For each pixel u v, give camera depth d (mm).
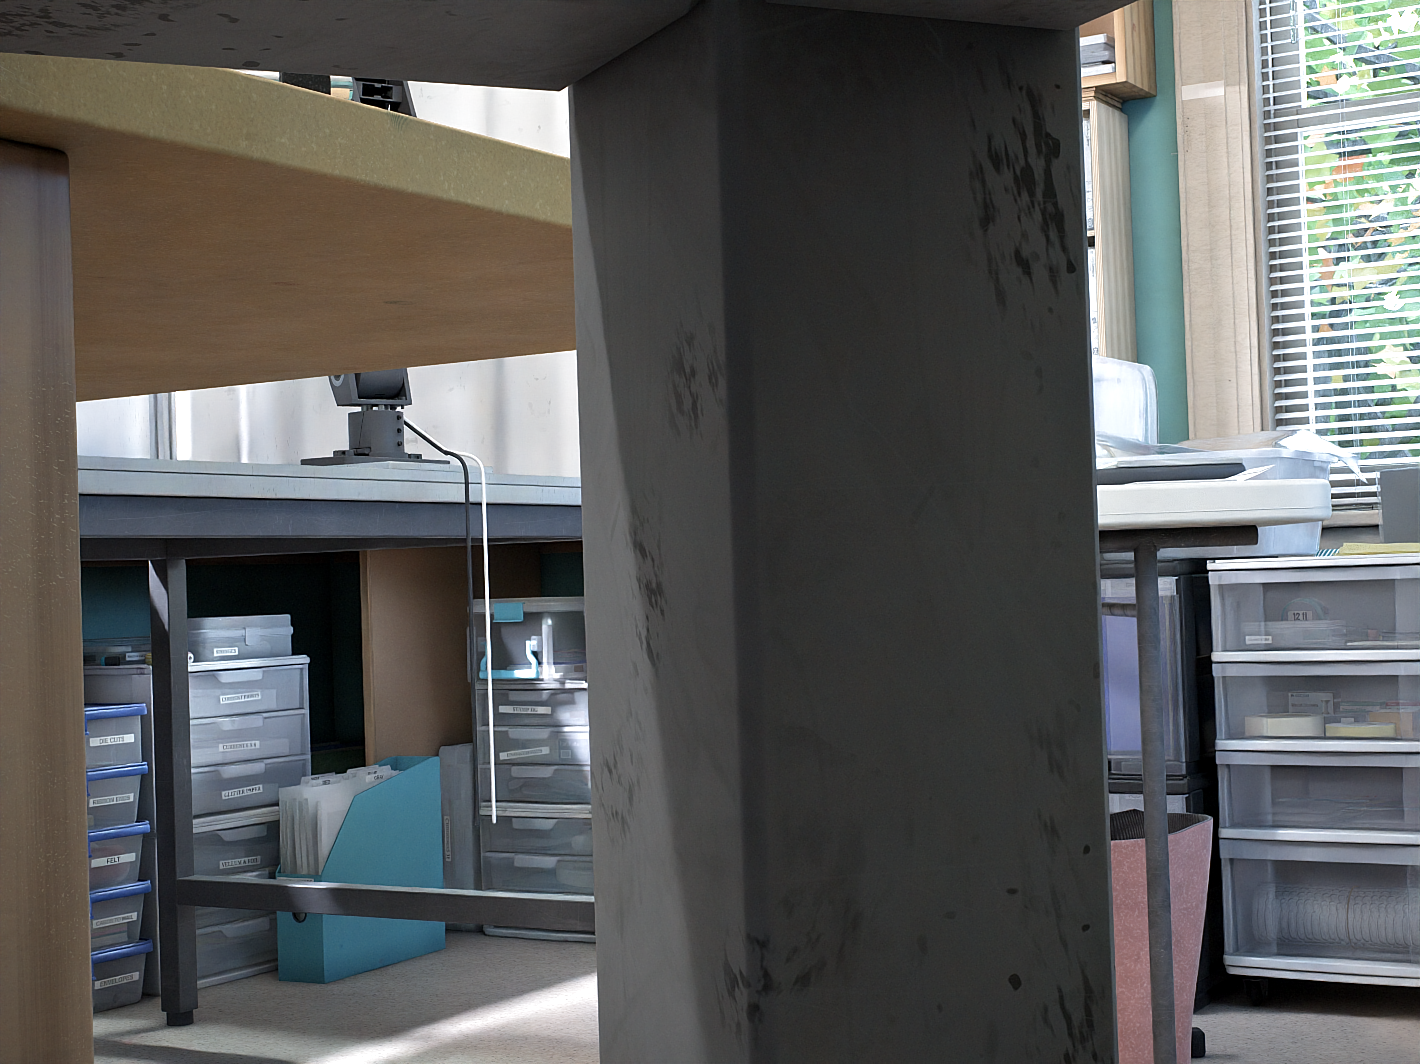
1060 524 179
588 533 195
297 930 3526
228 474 2133
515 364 2952
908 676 173
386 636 3908
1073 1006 178
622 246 187
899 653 172
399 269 917
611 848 192
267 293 976
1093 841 179
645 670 184
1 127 619
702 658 173
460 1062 2884
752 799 167
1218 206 3602
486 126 2994
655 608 182
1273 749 3007
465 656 4103
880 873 171
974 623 175
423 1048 2980
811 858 168
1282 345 3613
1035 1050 176
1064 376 180
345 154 716
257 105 680
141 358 1220
